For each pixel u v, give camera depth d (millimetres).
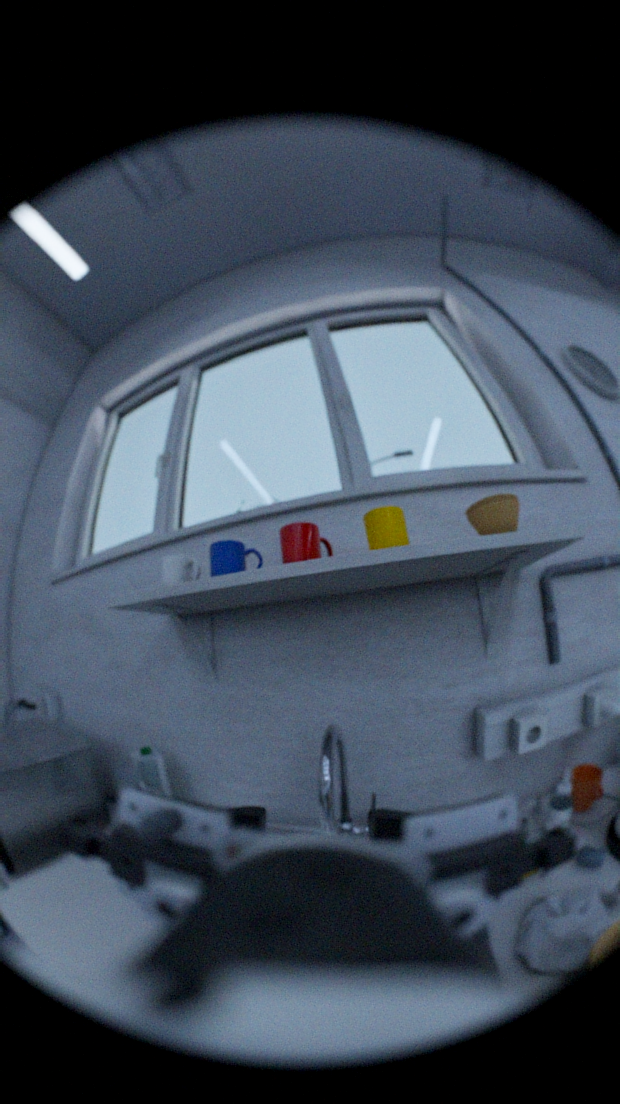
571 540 291
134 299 1240
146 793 70
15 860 177
